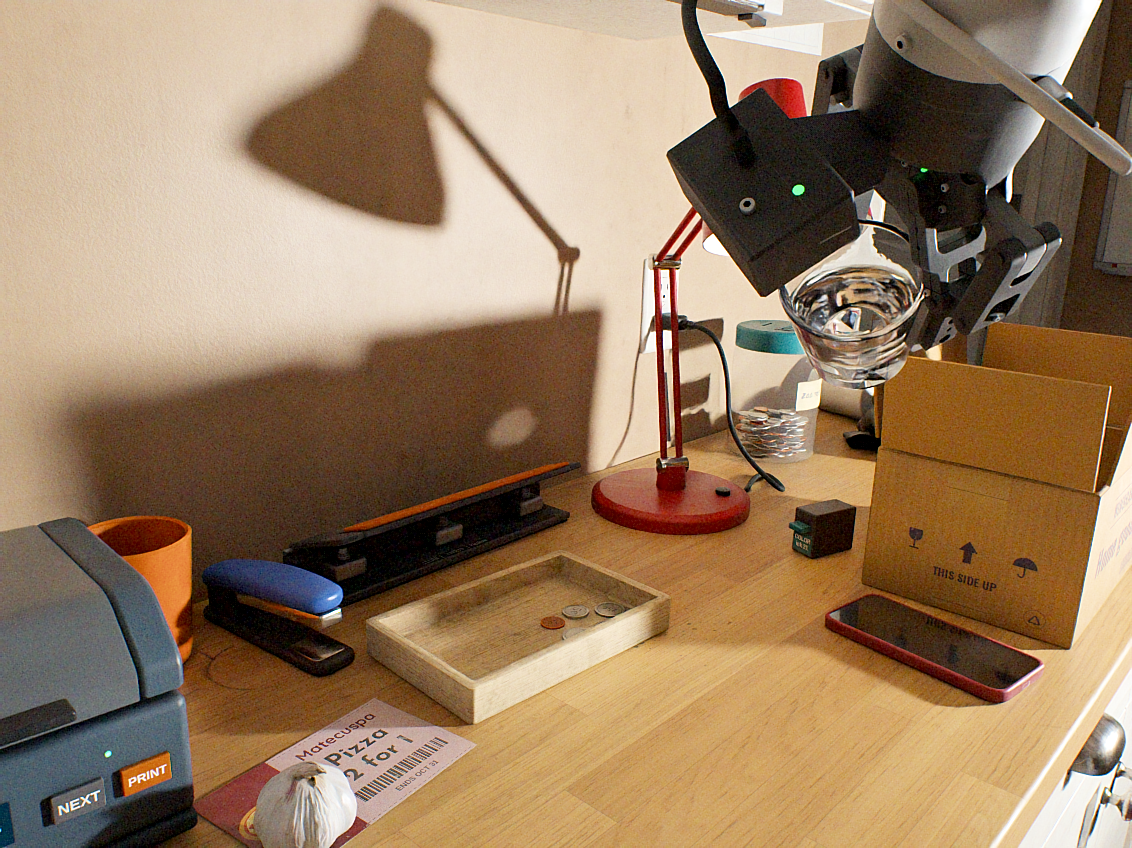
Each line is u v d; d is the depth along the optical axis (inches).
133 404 26.53
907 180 15.11
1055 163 88.09
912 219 15.61
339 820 18.16
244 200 27.75
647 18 33.36
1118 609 30.07
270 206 28.42
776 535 35.79
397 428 33.92
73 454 25.56
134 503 27.14
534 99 35.59
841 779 21.22
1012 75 11.64
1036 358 34.99
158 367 26.85
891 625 27.88
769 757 21.99
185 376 27.52
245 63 26.90
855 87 14.52
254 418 29.51
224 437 28.87
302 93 28.43
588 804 20.20
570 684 24.98
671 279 37.71
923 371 28.18
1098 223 93.15
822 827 19.62
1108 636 28.24
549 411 39.94
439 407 35.23
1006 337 35.64
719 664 26.18
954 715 23.87
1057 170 88.08
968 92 12.62
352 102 29.78
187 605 25.09
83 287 24.86
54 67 23.24
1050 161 88.35
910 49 12.63
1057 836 30.09
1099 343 33.50
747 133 13.34
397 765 21.29
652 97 40.74
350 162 30.18
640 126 40.54
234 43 26.53
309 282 29.98
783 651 26.97
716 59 43.62
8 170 22.96
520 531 34.66
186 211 26.52
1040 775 21.51
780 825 19.66
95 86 24.05
